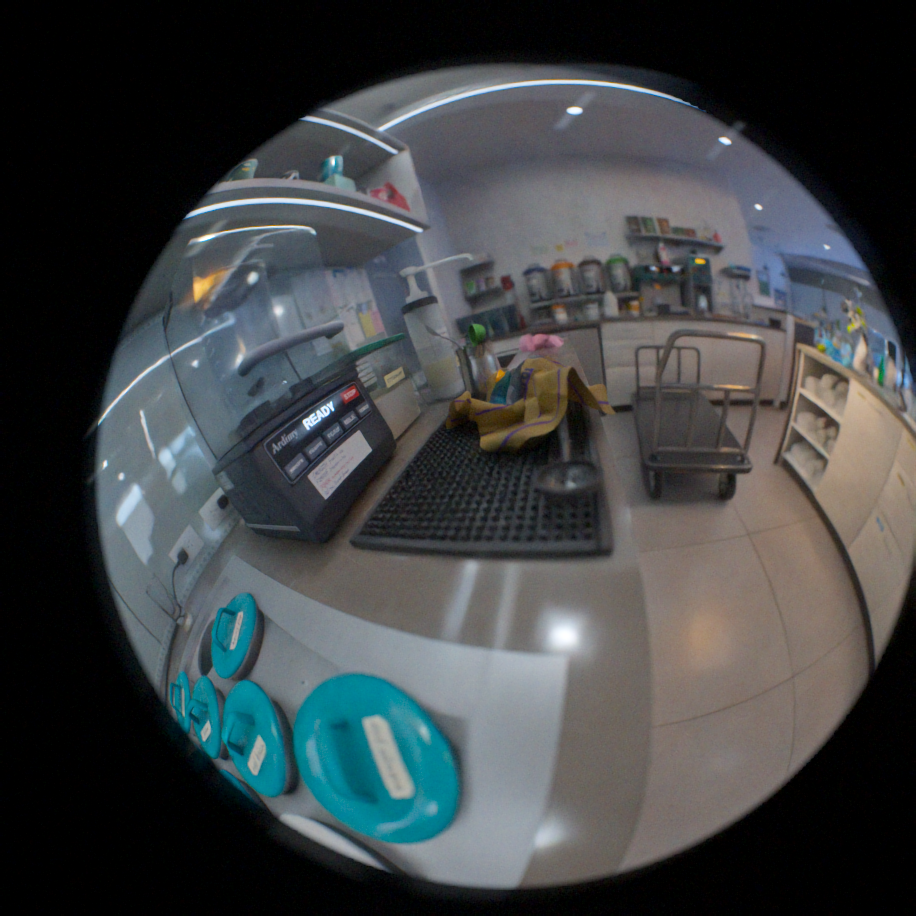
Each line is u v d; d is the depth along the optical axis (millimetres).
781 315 1131
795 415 903
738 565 832
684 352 1716
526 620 150
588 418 330
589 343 1869
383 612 174
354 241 580
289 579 221
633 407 1699
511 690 112
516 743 84
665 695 560
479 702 108
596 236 1659
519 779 64
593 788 52
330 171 216
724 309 1570
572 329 1822
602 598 149
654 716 510
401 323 1293
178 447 235
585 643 128
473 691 115
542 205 1521
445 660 134
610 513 205
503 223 1710
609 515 204
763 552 808
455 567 199
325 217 327
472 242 1878
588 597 152
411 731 85
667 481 1409
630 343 1801
